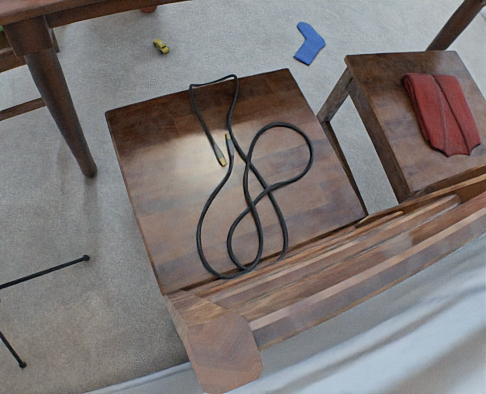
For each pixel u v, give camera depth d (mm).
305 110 812
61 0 460
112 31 1368
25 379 898
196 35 1422
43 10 461
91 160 1068
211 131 754
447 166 830
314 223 719
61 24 574
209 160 730
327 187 752
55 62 658
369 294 198
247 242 684
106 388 898
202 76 1352
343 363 415
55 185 1116
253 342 174
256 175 732
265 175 738
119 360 970
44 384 904
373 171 1327
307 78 1431
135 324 1014
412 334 406
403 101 877
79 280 1029
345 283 199
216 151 728
